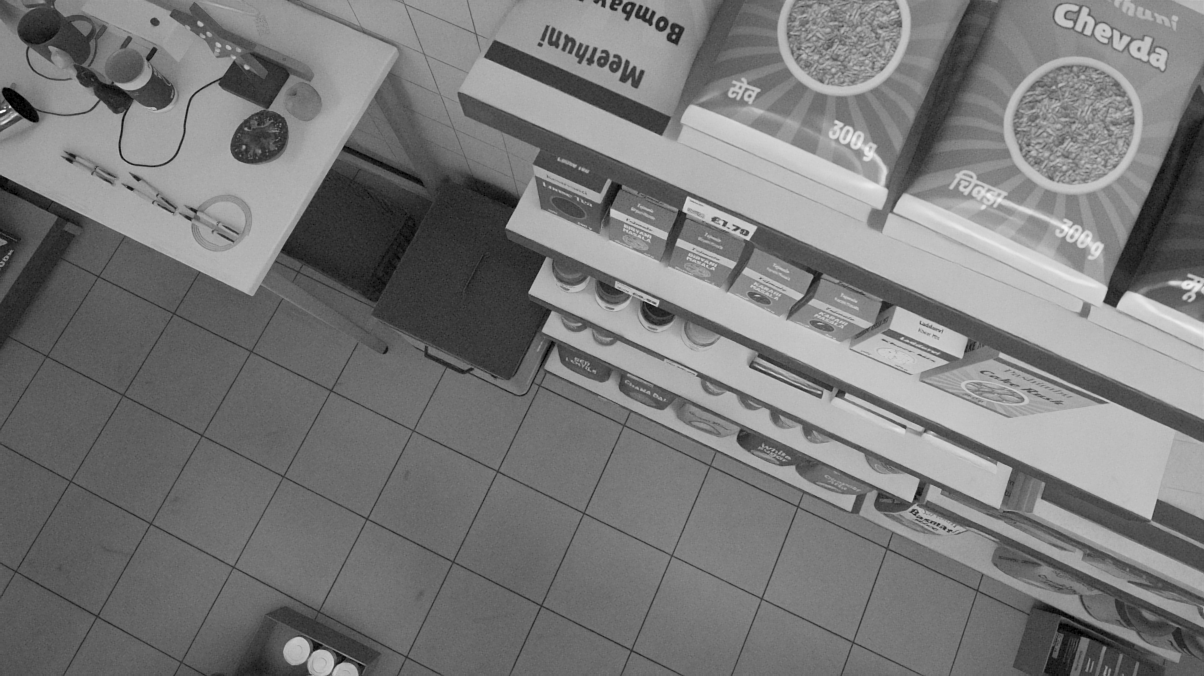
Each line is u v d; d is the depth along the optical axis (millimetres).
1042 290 560
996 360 753
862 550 2032
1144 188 507
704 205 608
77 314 2152
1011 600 2007
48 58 1295
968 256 565
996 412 915
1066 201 500
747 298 929
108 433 2072
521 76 629
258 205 1287
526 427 2096
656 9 586
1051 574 1685
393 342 2148
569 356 1810
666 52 587
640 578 2005
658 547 2025
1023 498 1230
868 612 1994
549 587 1996
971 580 2018
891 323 806
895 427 1242
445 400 2111
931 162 525
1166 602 1544
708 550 2026
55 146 1307
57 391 2098
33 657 1930
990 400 881
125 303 2162
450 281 1779
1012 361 741
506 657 1952
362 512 2034
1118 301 559
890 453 1253
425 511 2037
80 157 1295
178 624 1957
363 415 2097
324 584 1988
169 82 1312
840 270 609
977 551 1901
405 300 1766
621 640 1967
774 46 520
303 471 2057
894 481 1586
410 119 1725
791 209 604
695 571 2012
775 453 1783
